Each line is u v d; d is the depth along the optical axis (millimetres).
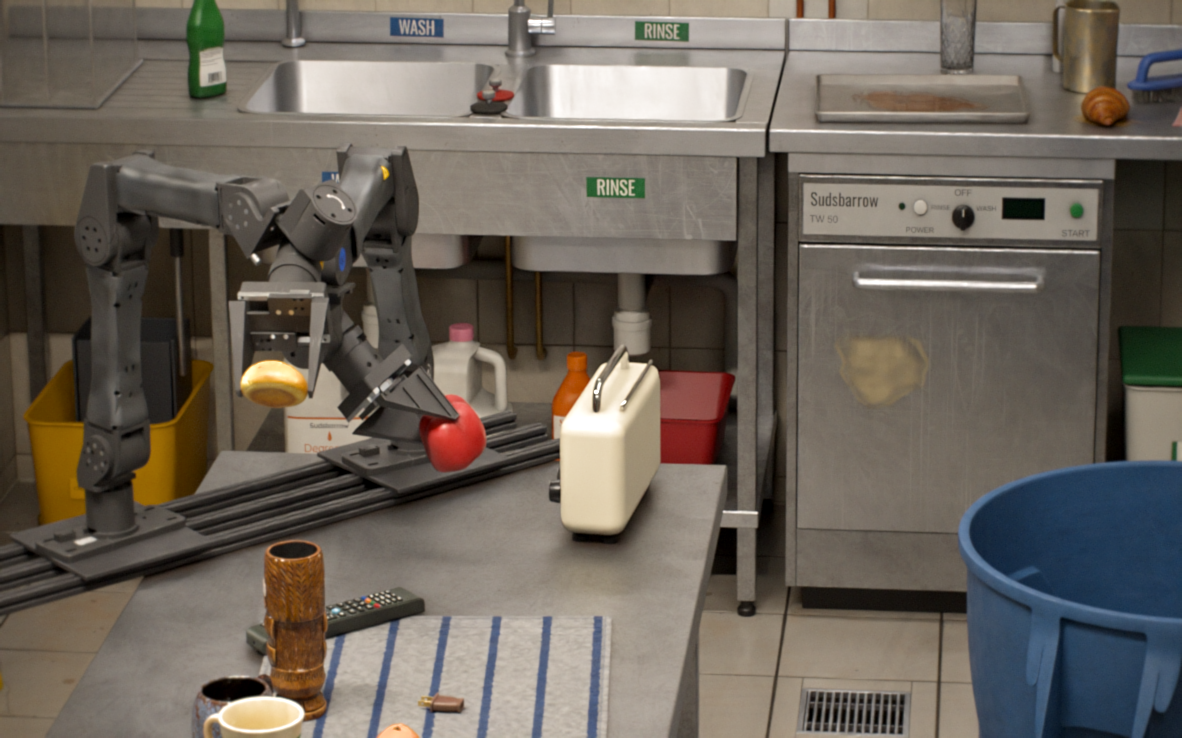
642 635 4229
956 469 6662
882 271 6572
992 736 4839
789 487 6729
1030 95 6744
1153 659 4603
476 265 7277
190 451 7088
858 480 6688
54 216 6713
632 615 4289
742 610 6806
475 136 6575
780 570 7037
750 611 6805
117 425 4380
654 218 6590
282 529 4548
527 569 4435
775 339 7300
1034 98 6721
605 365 4683
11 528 7291
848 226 6555
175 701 4054
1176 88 6691
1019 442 6634
